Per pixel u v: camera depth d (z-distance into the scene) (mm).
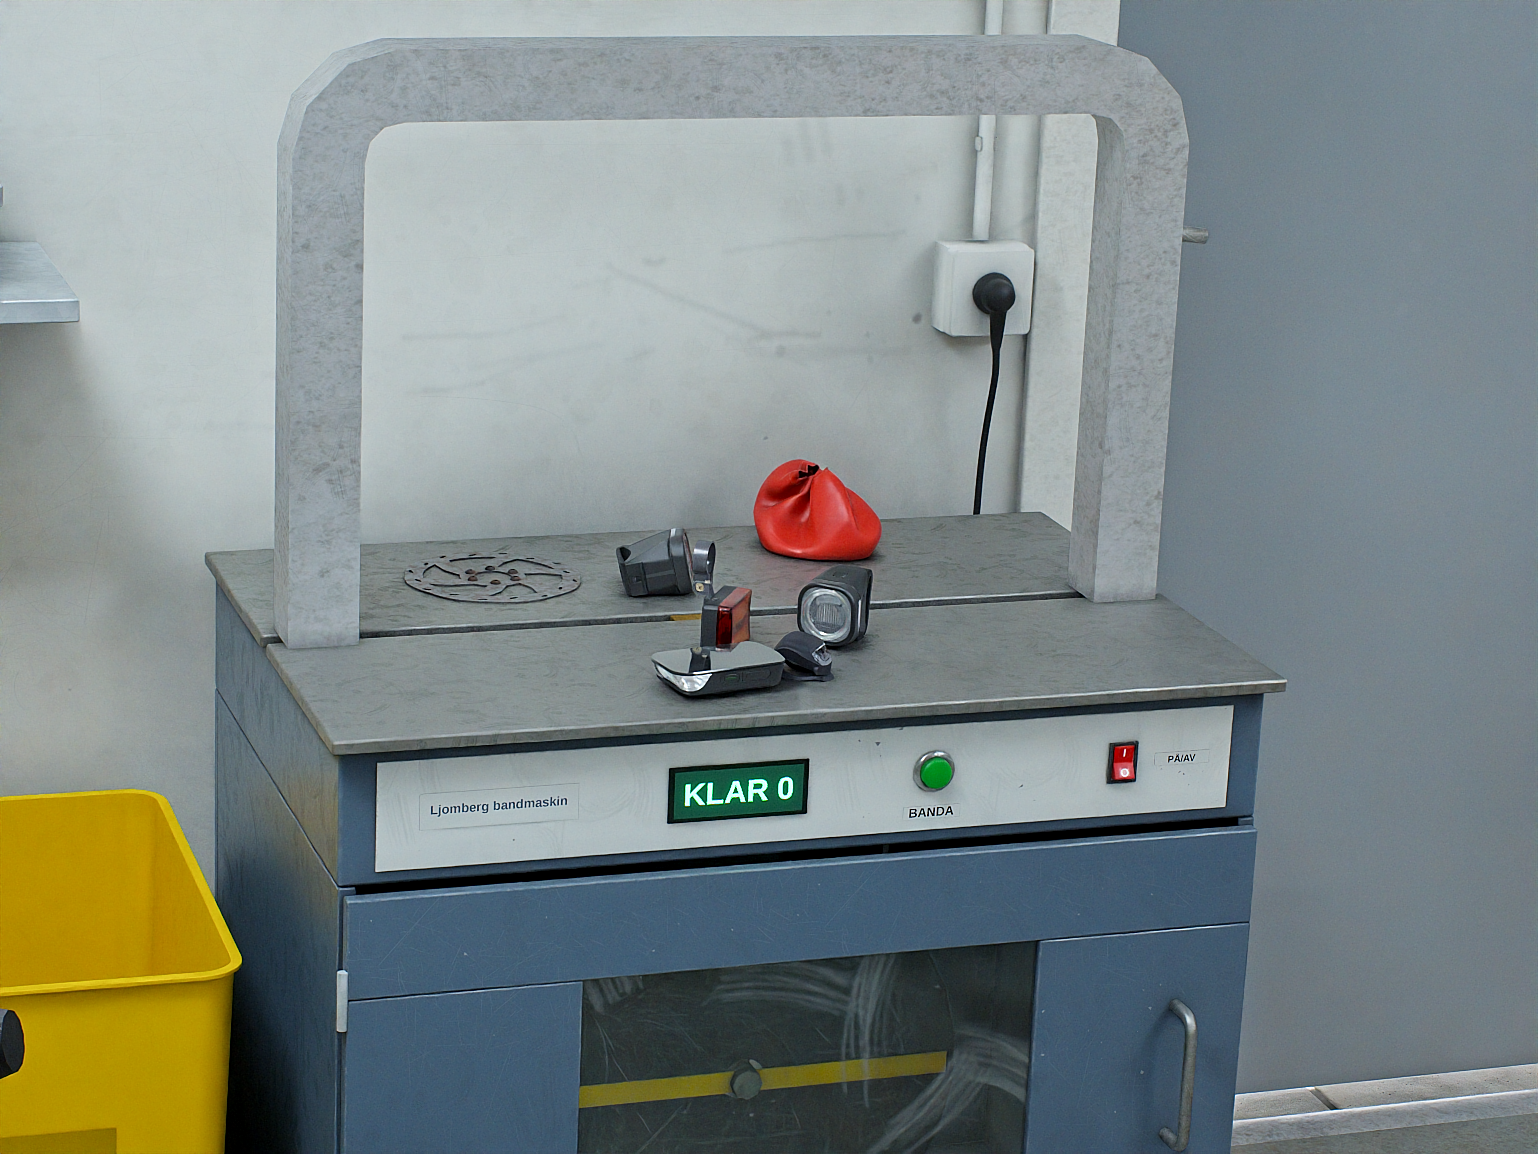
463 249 3440
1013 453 3677
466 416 3486
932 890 3122
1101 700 3118
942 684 3116
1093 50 3213
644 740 3017
